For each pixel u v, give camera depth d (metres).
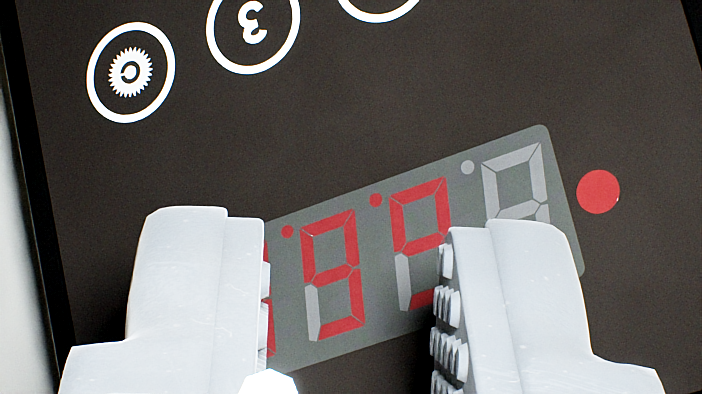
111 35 0.241
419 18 0.222
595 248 0.207
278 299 0.223
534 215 0.211
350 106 0.224
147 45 0.239
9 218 0.279
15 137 0.280
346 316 0.219
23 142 0.244
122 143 0.237
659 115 0.207
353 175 0.222
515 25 0.216
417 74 0.221
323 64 0.227
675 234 0.203
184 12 0.237
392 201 0.219
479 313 0.142
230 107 0.231
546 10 0.215
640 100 0.208
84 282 0.236
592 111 0.210
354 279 0.219
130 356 0.132
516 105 0.214
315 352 0.220
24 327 0.276
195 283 0.143
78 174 0.240
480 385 0.132
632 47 0.210
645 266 0.204
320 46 0.227
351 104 0.224
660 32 0.208
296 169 0.226
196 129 0.233
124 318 0.232
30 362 0.275
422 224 0.217
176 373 0.129
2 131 0.281
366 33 0.225
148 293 0.142
